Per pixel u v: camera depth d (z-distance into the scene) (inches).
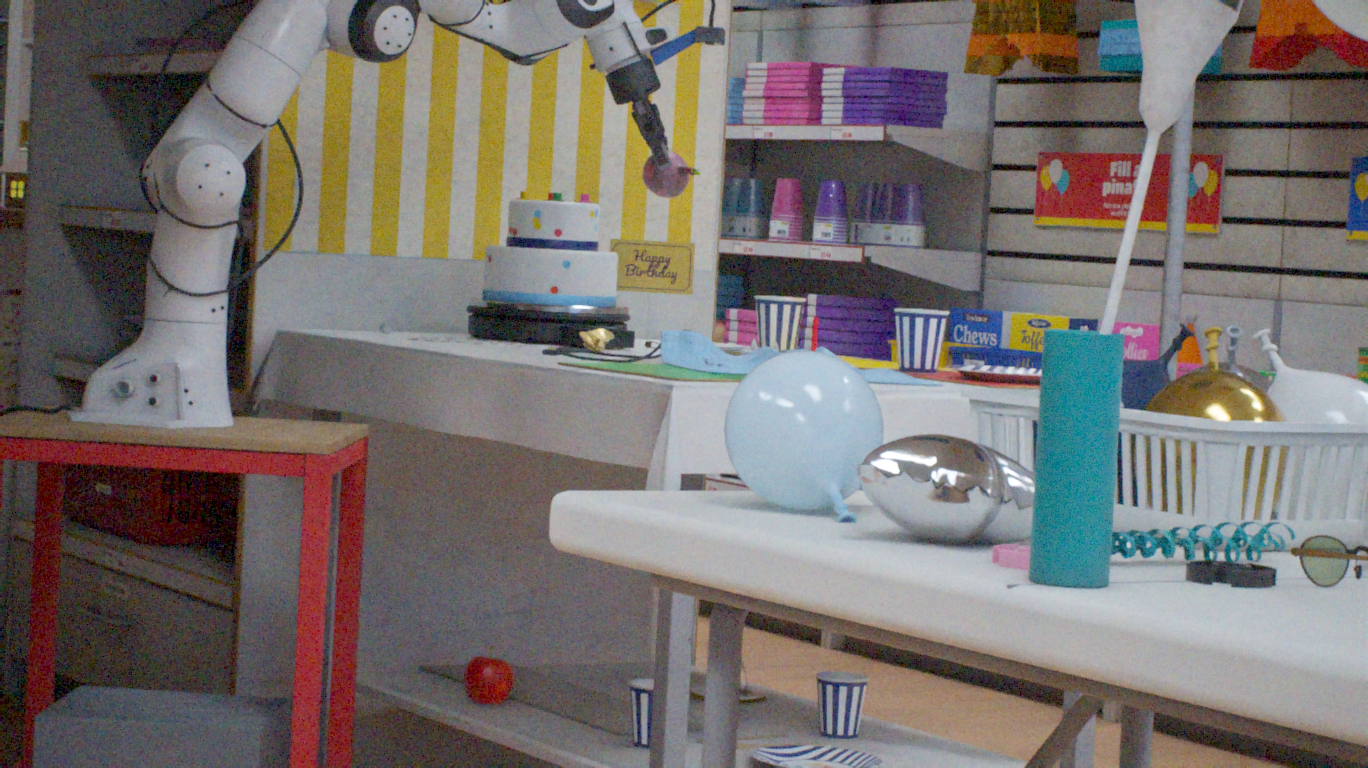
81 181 222.76
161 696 166.80
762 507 86.08
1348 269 239.69
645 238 202.01
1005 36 265.20
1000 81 278.10
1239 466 80.06
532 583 199.35
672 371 157.05
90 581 209.38
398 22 163.03
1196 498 80.59
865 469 77.63
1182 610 67.12
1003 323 269.60
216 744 158.41
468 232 194.84
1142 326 253.99
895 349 272.92
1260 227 248.18
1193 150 255.17
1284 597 70.81
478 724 171.41
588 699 181.21
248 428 161.79
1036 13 261.28
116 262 224.68
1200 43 70.93
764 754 164.45
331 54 188.75
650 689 165.60
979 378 165.67
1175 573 74.71
